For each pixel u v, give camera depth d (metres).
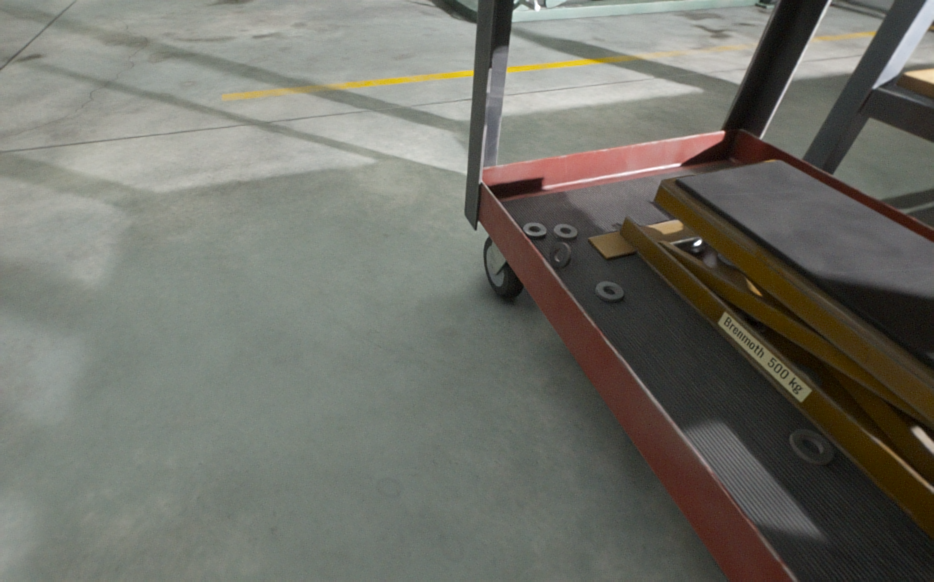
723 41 1.747
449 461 0.500
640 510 0.465
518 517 0.458
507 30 0.487
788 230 0.396
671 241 0.540
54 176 0.933
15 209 0.844
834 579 0.288
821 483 0.333
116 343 0.614
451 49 1.618
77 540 0.436
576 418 0.541
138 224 0.815
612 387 0.378
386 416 0.539
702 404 0.381
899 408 0.318
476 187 0.565
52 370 0.581
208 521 0.451
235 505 0.462
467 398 0.559
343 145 1.055
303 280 0.713
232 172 0.956
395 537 0.443
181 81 1.344
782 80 0.618
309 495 0.471
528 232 0.548
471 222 0.607
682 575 0.422
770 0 2.164
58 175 0.936
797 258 0.368
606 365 0.380
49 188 0.899
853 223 0.406
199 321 0.646
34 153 1.004
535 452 0.509
